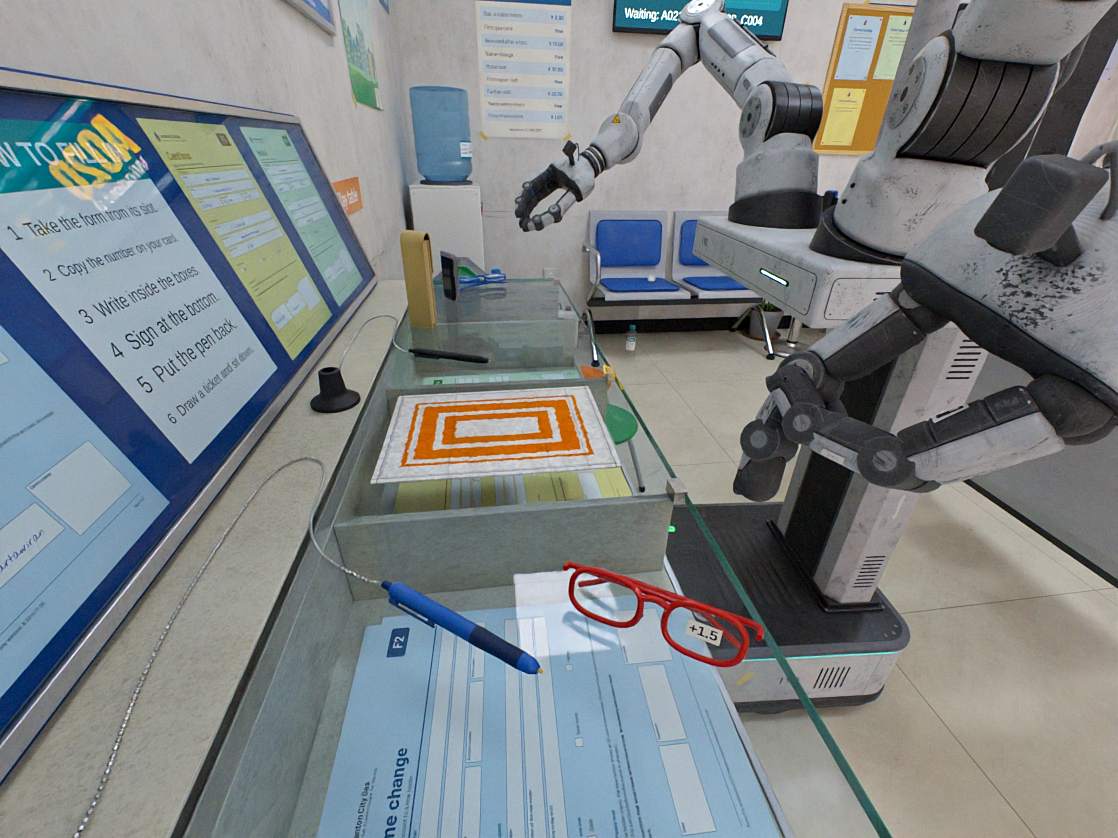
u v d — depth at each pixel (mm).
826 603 1089
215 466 468
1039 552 1633
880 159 591
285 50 990
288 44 1008
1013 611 1418
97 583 328
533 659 308
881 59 2875
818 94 887
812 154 887
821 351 257
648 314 3458
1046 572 1554
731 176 3086
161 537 383
